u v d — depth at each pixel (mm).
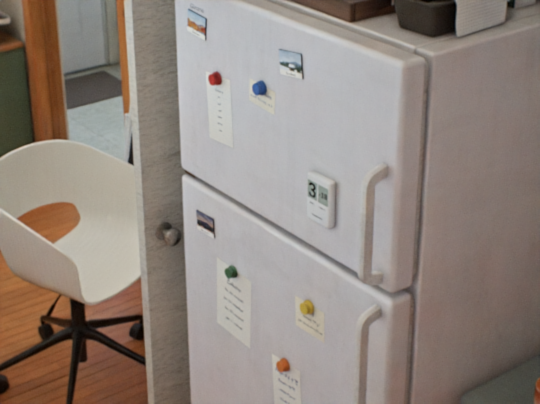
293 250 2423
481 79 2114
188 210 2762
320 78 2183
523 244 2384
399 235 2129
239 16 2356
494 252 2331
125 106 4557
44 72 5245
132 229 3967
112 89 6673
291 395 2590
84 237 3977
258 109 2390
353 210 2209
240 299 2666
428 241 2188
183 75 2609
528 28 2146
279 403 2645
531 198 2343
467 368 2420
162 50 2772
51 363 4105
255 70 2360
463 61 2066
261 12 2290
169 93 2830
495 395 2393
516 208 2324
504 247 2347
